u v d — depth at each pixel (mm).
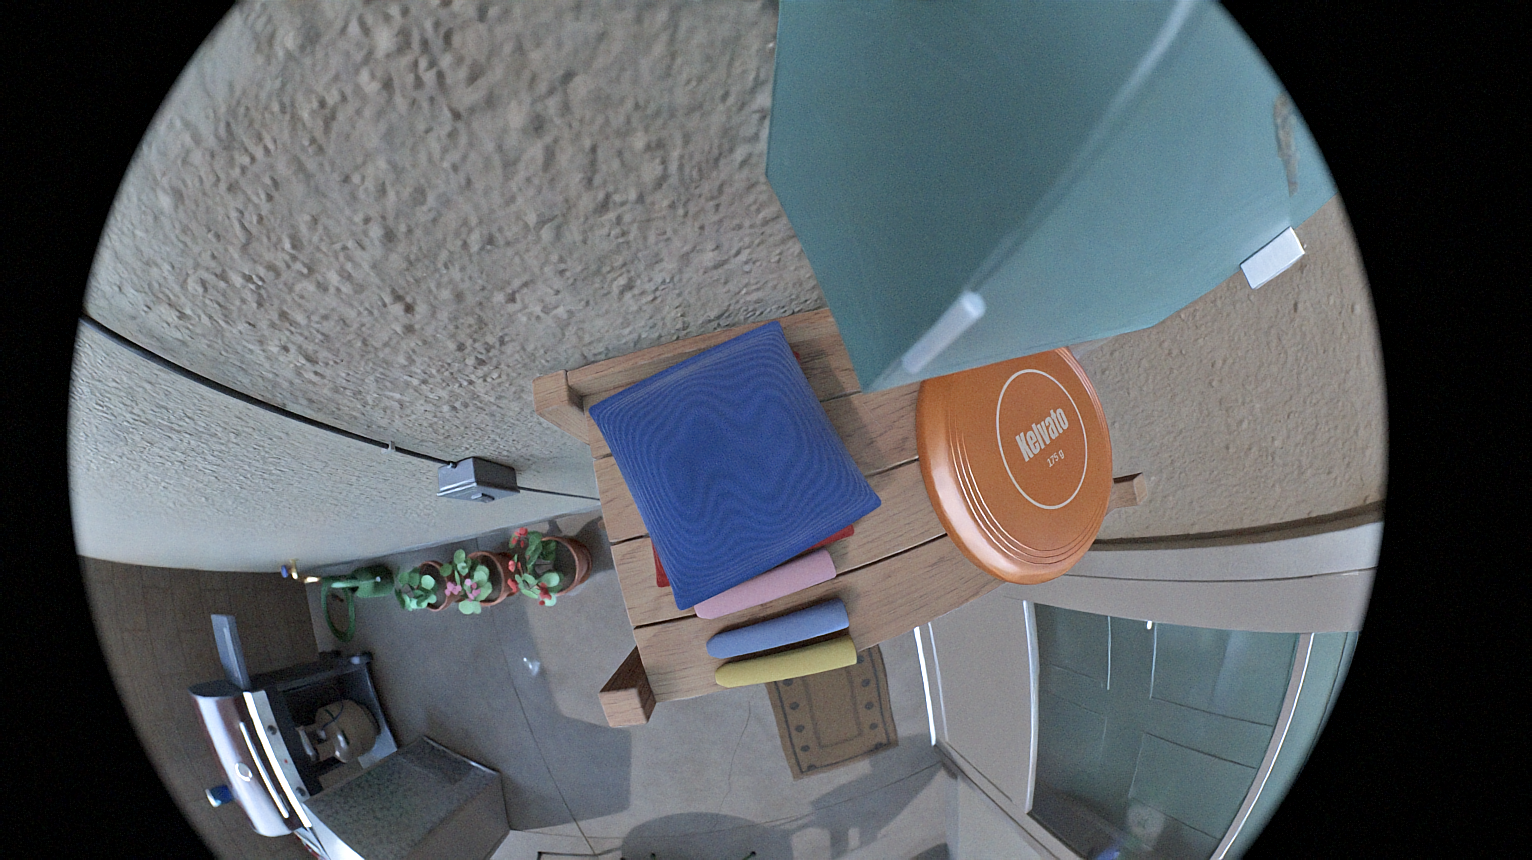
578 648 1214
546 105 93
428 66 54
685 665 258
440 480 419
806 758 1107
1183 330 221
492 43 59
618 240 182
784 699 1168
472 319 199
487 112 85
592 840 991
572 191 140
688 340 280
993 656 751
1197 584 205
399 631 1189
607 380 288
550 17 58
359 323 149
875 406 301
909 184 68
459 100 74
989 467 260
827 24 59
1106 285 72
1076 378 278
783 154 129
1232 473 168
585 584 1268
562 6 56
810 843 1000
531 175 123
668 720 1157
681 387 241
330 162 61
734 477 225
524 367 278
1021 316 87
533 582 997
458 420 323
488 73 69
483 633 1213
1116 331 135
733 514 224
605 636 1227
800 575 252
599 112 105
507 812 1001
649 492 228
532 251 167
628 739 1134
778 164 138
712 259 221
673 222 181
